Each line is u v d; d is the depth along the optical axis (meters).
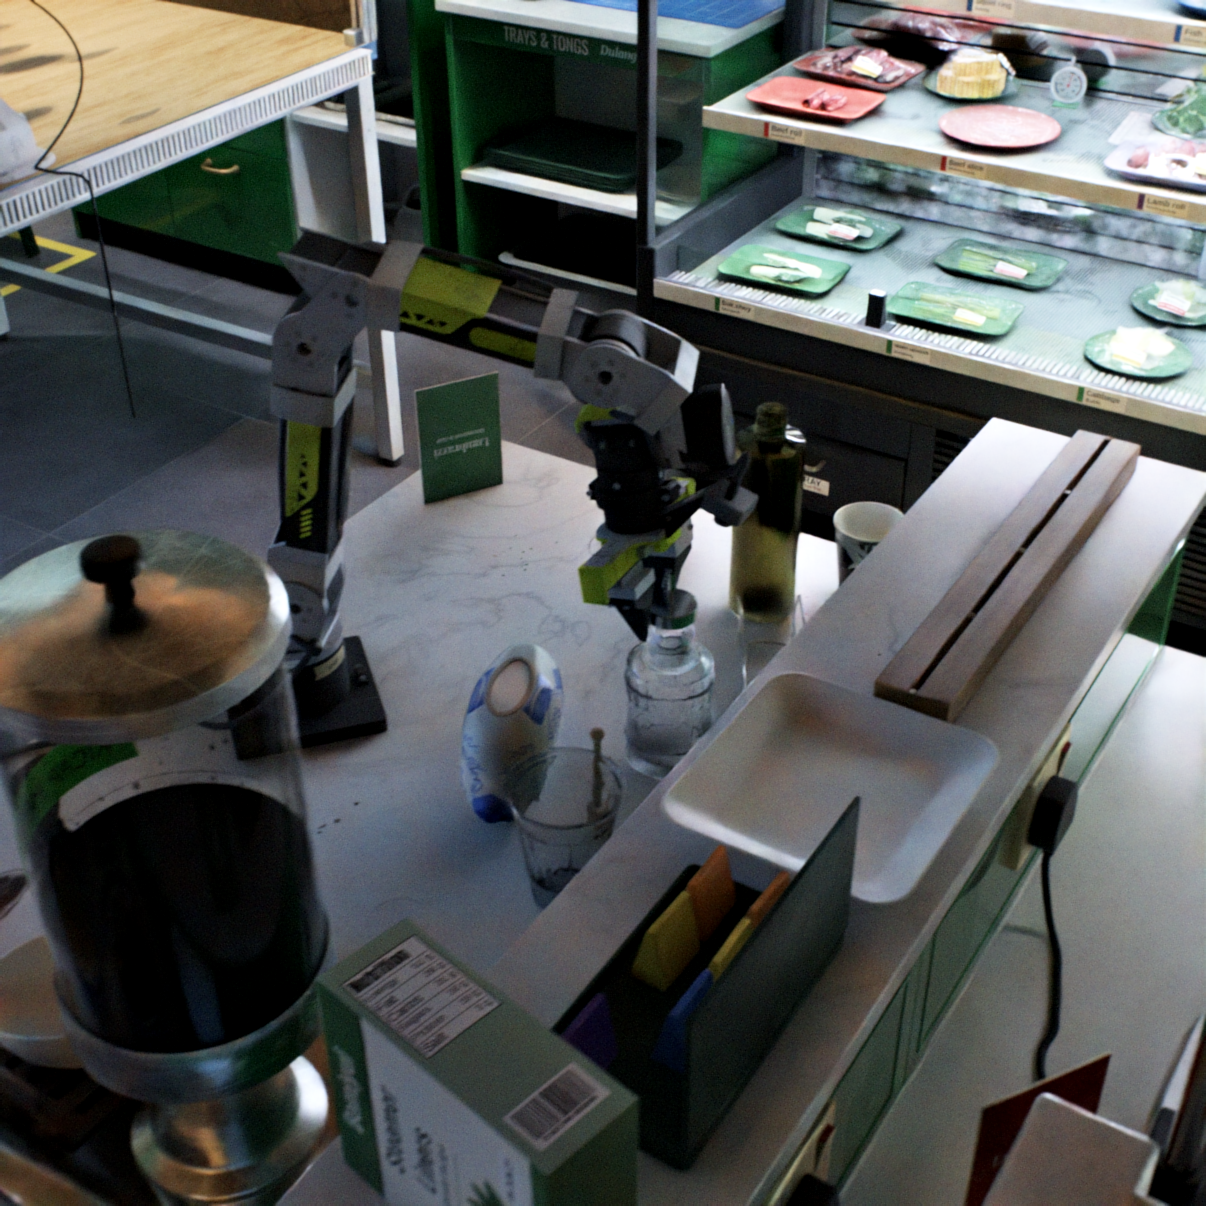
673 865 1.114
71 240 4.686
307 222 4.225
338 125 3.985
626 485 1.357
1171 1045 1.238
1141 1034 1.247
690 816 1.131
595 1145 0.758
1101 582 1.394
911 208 3.555
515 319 1.304
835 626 1.343
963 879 1.119
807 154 3.623
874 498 3.188
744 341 3.168
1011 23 3.246
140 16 3.259
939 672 1.241
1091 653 1.310
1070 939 1.328
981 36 3.291
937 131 3.063
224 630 0.866
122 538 0.876
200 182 4.294
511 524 1.855
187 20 3.233
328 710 1.551
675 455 1.336
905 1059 1.182
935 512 1.488
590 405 1.339
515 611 1.714
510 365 4.015
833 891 0.992
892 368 3.020
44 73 2.953
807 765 1.190
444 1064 0.788
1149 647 1.573
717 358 3.202
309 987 1.008
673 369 1.345
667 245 3.214
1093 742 1.463
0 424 3.782
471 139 3.816
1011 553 1.376
